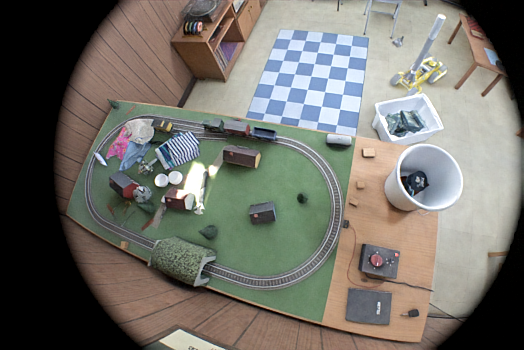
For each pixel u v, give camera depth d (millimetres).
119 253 1090
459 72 2194
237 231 1095
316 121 2140
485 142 1871
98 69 1343
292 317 965
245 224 1104
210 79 2516
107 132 1448
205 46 1948
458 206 1701
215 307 849
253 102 2309
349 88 2242
